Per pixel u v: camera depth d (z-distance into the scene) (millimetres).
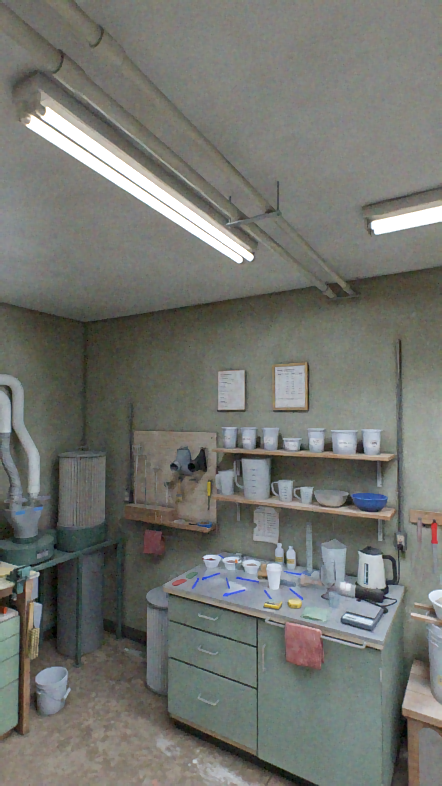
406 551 2471
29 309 3420
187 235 2007
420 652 2415
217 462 3142
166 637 2836
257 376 3001
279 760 2114
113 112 1038
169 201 1513
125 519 3580
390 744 2051
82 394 3866
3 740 2421
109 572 3651
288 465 2859
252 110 1181
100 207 1735
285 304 2912
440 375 2414
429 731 1273
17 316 3328
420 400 2462
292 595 2337
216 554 3118
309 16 902
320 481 2744
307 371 2790
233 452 2815
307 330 2825
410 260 2336
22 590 2404
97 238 2041
